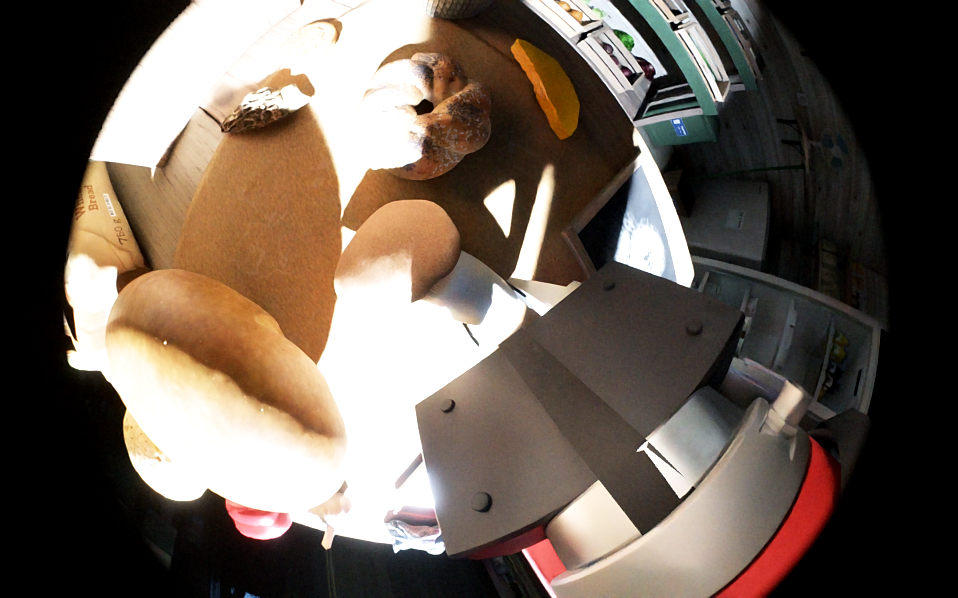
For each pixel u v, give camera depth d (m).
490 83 0.133
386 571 0.947
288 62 0.070
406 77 0.095
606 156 0.185
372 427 0.179
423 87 0.104
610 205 0.196
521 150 0.158
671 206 0.241
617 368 0.063
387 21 0.088
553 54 0.137
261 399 0.060
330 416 0.091
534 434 0.061
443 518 0.050
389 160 0.116
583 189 0.186
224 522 0.740
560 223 0.187
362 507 0.204
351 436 0.174
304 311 0.137
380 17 0.084
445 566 1.268
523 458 0.057
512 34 0.121
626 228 0.211
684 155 1.308
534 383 0.069
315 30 0.063
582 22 0.655
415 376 0.179
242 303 0.075
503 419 0.071
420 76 0.097
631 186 0.200
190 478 0.054
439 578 1.097
